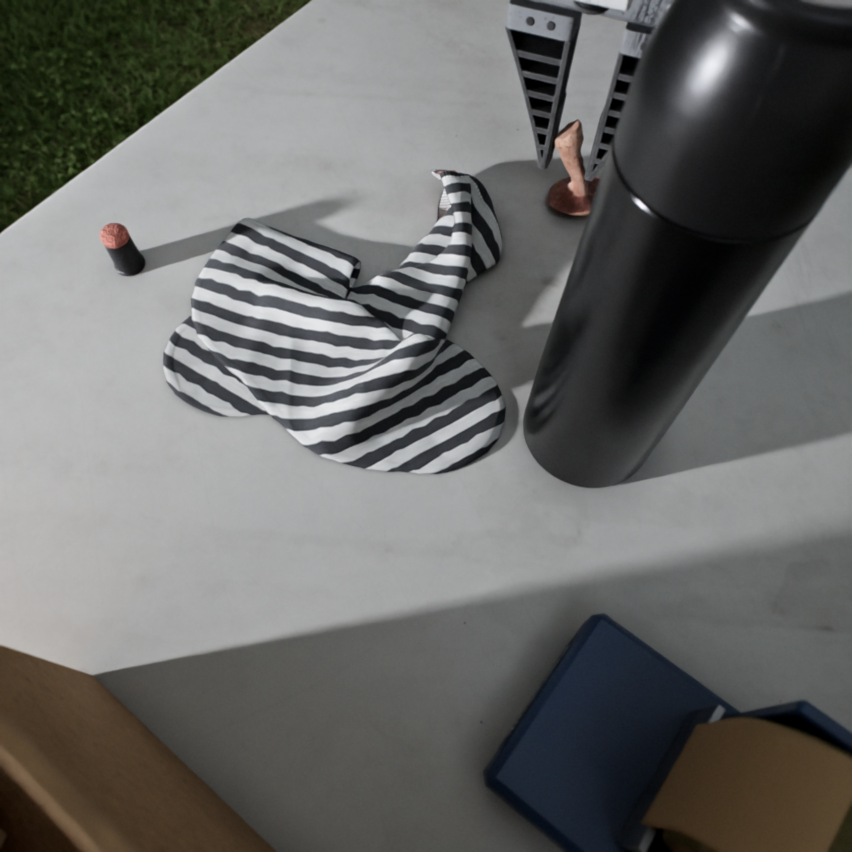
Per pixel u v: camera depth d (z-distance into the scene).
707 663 0.351
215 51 1.587
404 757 0.331
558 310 0.309
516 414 0.408
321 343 0.419
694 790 0.247
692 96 0.186
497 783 0.301
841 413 0.411
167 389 0.411
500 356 0.424
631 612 0.361
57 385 0.411
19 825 0.313
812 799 0.216
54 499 0.382
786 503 0.387
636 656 0.323
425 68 0.529
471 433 0.398
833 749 0.222
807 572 0.371
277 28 0.547
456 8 0.559
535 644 0.353
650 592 0.365
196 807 0.275
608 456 0.349
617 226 0.234
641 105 0.203
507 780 0.300
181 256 0.452
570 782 0.300
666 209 0.213
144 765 0.272
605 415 0.316
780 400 0.414
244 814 0.320
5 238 0.456
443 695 0.343
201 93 0.515
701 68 0.181
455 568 0.369
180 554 0.370
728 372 0.421
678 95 0.189
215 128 0.500
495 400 0.409
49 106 1.513
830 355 0.427
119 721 0.303
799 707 0.244
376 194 0.476
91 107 1.501
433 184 0.481
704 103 0.184
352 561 0.370
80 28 1.619
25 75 1.552
